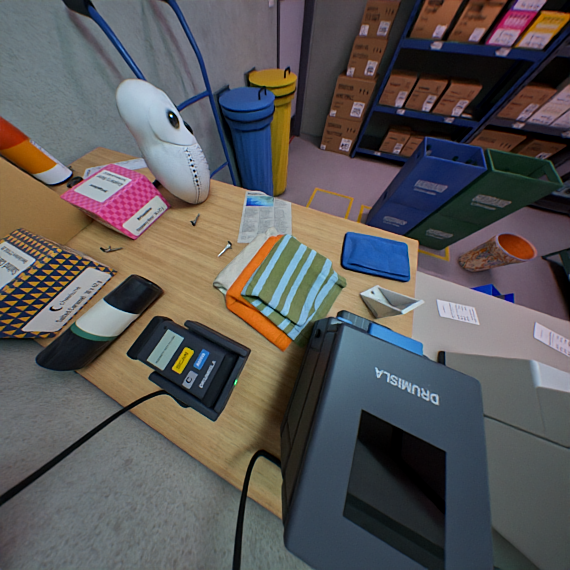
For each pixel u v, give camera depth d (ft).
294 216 1.204
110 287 0.966
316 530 0.288
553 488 0.564
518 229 4.832
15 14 1.098
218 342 0.701
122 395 0.725
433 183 3.203
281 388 0.730
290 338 0.812
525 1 3.022
